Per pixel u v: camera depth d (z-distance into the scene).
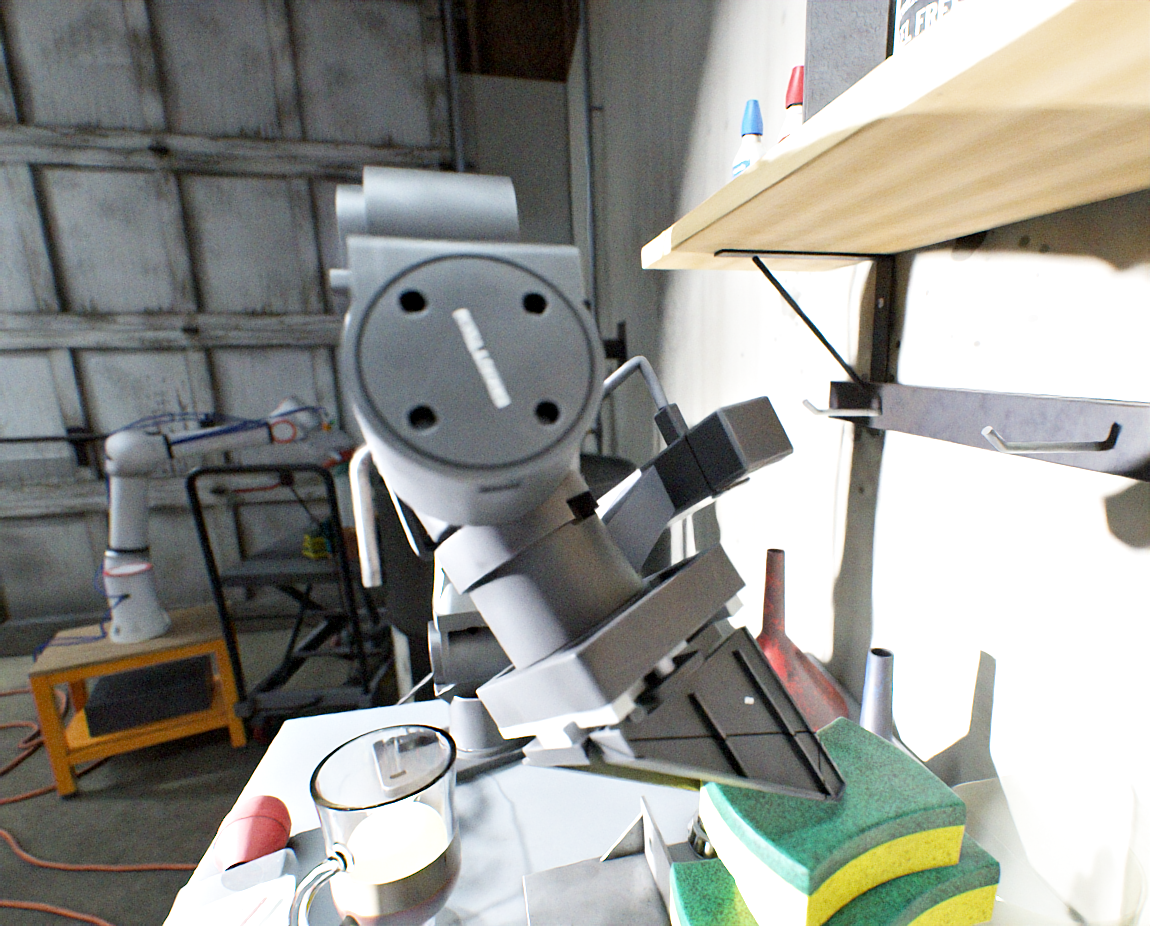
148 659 1.908
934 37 0.200
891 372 0.582
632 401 1.816
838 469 0.689
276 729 2.137
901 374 0.567
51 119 2.414
